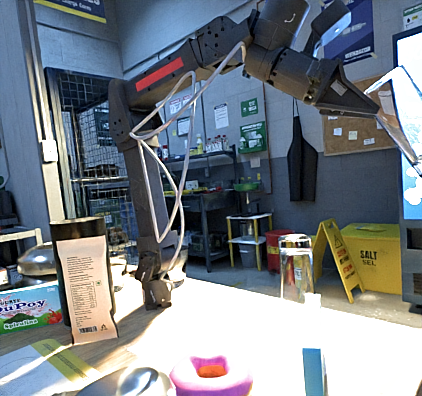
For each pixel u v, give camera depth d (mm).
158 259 630
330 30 441
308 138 3324
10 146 2284
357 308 2372
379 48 2770
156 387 287
